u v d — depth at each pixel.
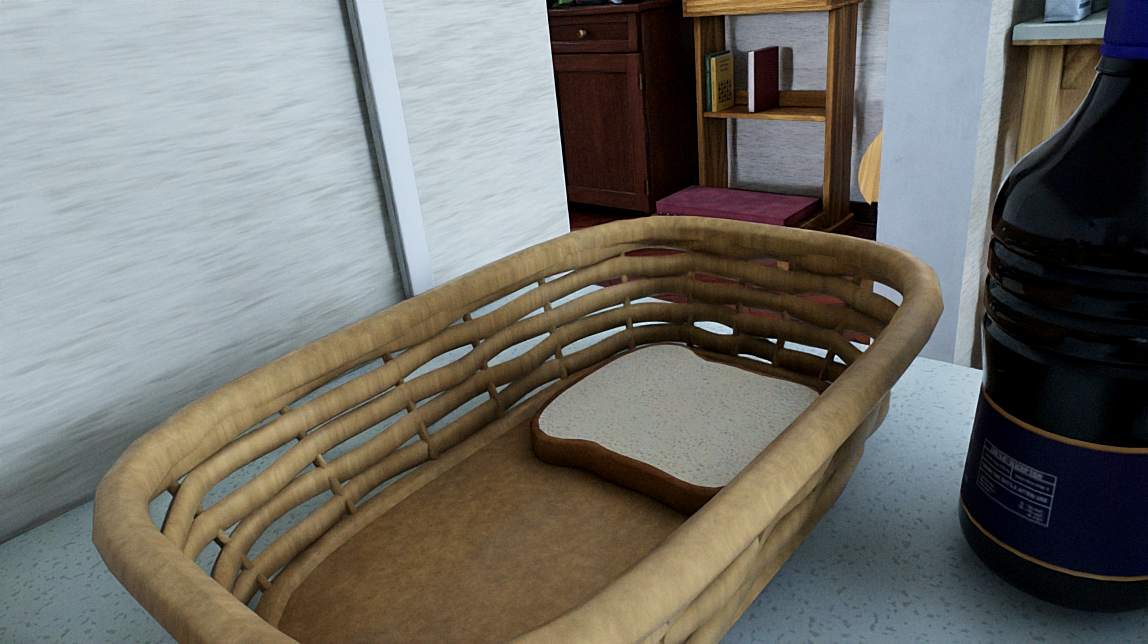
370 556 0.272
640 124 2.768
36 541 0.313
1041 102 1.270
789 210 2.507
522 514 0.285
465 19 0.455
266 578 0.258
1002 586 0.243
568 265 0.370
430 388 0.317
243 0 0.359
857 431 0.253
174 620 0.168
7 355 0.317
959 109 1.258
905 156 1.339
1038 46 1.245
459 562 0.265
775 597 0.248
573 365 0.371
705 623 0.214
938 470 0.298
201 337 0.375
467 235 0.488
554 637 0.150
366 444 0.295
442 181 0.465
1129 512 0.208
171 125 0.346
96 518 0.202
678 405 0.320
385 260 0.446
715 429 0.301
